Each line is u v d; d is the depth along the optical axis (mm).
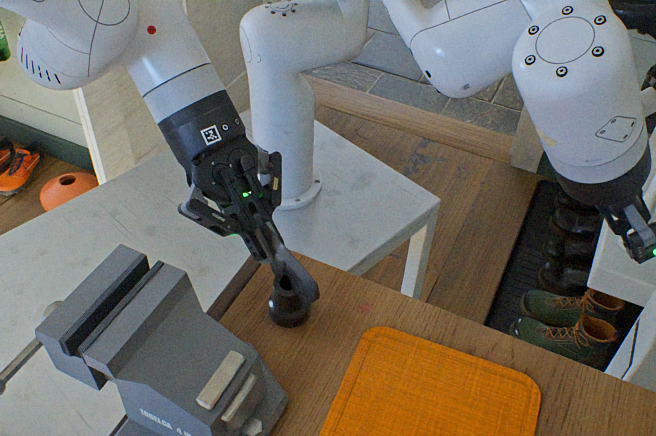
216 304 690
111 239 972
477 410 608
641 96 492
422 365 641
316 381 628
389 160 2289
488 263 1957
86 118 1633
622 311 1838
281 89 888
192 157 615
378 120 2451
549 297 1791
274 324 674
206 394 521
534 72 420
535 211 2121
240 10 2085
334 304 696
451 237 2031
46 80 579
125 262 559
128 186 1057
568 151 473
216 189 628
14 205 2062
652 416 614
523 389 626
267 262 661
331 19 861
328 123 2432
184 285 555
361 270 985
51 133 2179
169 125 612
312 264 735
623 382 640
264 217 656
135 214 1012
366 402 610
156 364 519
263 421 579
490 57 468
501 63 474
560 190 2111
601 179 500
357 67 2720
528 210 2092
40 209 2053
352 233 999
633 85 431
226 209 650
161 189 1055
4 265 929
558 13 428
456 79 478
